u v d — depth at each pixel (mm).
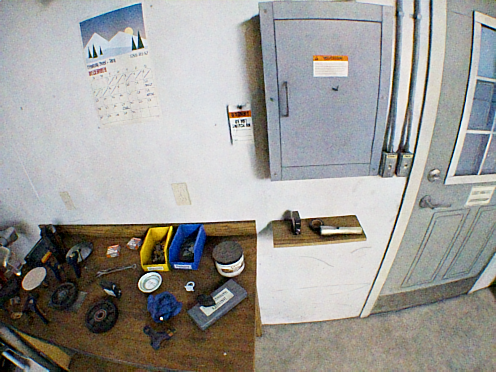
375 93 640
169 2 618
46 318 703
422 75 708
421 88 733
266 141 873
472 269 1305
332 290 1349
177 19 649
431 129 798
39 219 1128
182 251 996
